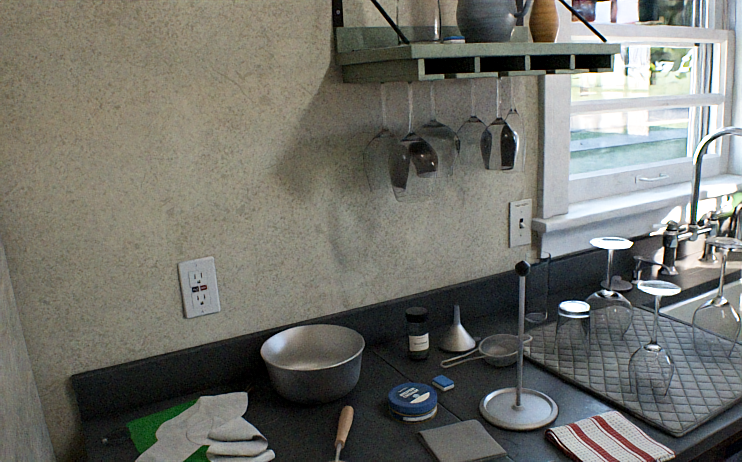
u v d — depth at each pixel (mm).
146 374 1112
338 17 1143
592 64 1162
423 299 1367
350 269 1288
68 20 934
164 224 1087
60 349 1049
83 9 941
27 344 1020
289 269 1223
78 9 937
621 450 899
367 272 1309
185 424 1042
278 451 968
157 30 1003
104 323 1076
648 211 1661
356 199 1256
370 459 935
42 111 949
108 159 1016
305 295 1253
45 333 1031
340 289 1288
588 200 1653
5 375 715
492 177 1406
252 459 922
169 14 1006
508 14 1076
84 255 1034
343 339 1206
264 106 1122
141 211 1063
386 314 1330
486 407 1050
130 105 1013
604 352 1217
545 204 1468
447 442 959
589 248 1614
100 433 1035
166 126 1049
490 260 1460
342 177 1230
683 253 1787
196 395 1157
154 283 1103
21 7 897
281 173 1168
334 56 1162
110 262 1057
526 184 1459
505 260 1483
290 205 1192
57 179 985
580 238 1563
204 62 1053
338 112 1193
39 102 944
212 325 1174
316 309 1272
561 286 1564
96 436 1026
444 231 1377
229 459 942
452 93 1304
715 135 1542
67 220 1007
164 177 1068
